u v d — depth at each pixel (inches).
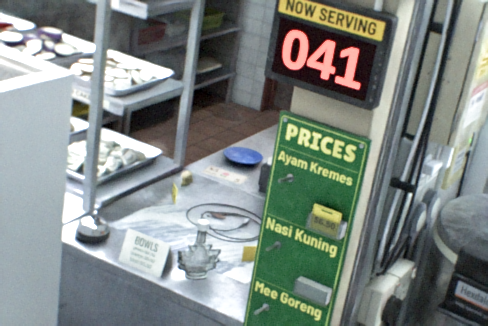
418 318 75.18
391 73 56.11
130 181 98.23
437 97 60.27
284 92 230.55
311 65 54.70
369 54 52.63
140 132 203.49
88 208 91.01
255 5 221.71
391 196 64.70
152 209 94.06
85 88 93.98
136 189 97.83
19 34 104.41
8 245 66.02
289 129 58.45
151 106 220.46
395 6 52.84
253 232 93.30
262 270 63.22
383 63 52.58
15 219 65.66
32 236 68.12
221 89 234.52
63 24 163.05
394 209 64.63
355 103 54.11
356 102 54.05
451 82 60.03
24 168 64.51
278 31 55.04
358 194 57.57
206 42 232.08
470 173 87.63
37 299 71.56
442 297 71.42
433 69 60.35
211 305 78.92
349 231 58.75
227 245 89.58
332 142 57.22
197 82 215.87
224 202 98.78
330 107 57.02
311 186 59.04
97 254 83.66
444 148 66.66
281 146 59.16
